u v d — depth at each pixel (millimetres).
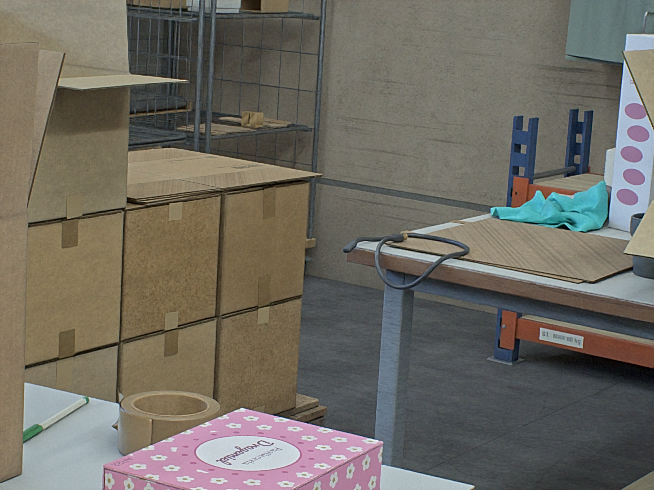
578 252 2751
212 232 3851
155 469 1378
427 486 1612
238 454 1430
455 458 4380
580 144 5655
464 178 6113
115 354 3626
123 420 1641
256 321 4046
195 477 1364
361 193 6400
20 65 1468
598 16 5350
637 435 4688
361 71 6328
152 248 3674
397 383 2768
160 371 3767
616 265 2657
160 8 6217
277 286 4101
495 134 6011
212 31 5776
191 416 1632
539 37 5854
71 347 3493
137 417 1624
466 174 6106
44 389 1862
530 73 5894
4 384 1529
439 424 4677
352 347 5486
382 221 6358
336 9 6360
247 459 1418
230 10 5993
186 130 5912
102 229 3516
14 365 1539
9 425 1546
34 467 1599
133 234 3611
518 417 4794
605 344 5189
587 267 2626
